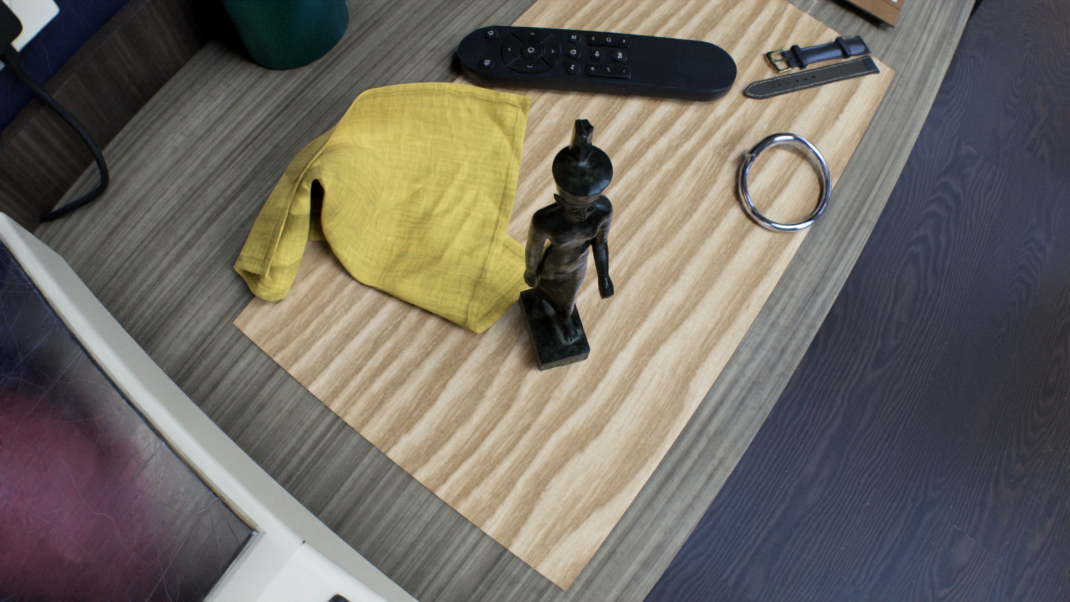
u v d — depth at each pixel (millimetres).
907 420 1259
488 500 346
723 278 388
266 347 372
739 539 1186
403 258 385
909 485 1214
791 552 1176
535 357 369
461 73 436
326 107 427
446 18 452
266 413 361
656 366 371
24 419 250
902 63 449
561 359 357
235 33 450
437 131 410
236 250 393
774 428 1256
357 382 366
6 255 276
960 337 1318
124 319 377
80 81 366
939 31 464
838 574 1159
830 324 1327
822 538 1184
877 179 414
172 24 407
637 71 419
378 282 378
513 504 346
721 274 389
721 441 358
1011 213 1426
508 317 379
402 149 411
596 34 427
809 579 1157
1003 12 1664
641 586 333
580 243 275
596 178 228
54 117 362
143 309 380
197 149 417
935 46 458
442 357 371
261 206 403
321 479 349
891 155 421
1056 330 1324
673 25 451
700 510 346
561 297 329
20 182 364
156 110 429
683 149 417
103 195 406
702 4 459
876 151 422
